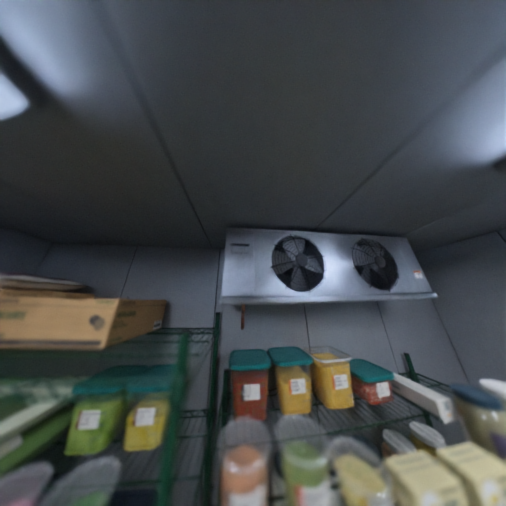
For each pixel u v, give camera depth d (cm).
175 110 24.4
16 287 46.1
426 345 82.0
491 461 25.4
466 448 28.3
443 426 66.0
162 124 26.4
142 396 22.1
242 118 25.8
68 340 35.8
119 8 14.8
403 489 23.8
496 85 20.1
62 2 14.1
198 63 19.2
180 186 41.8
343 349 76.4
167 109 24.2
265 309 80.6
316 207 52.0
